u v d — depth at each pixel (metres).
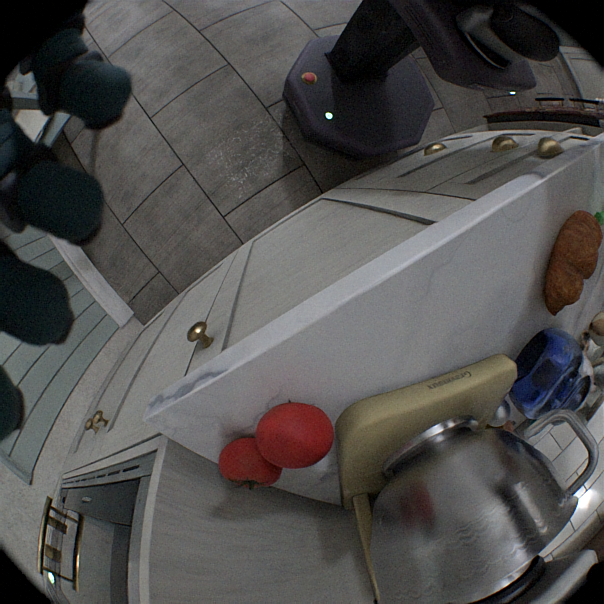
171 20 0.286
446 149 0.492
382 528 0.133
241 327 0.303
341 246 0.325
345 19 0.436
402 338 0.166
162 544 0.103
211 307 0.438
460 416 0.187
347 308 0.145
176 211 0.846
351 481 0.228
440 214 0.227
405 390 0.180
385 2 0.124
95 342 0.733
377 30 0.217
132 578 0.063
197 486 0.183
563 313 0.208
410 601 0.061
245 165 0.807
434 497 0.118
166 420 0.177
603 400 0.207
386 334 0.161
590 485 0.141
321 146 0.730
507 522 0.068
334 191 0.718
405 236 0.249
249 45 0.497
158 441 0.196
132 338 0.946
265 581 0.140
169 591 0.066
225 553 0.142
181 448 0.199
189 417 0.177
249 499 0.229
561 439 0.295
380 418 0.165
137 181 0.735
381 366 0.177
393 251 0.154
